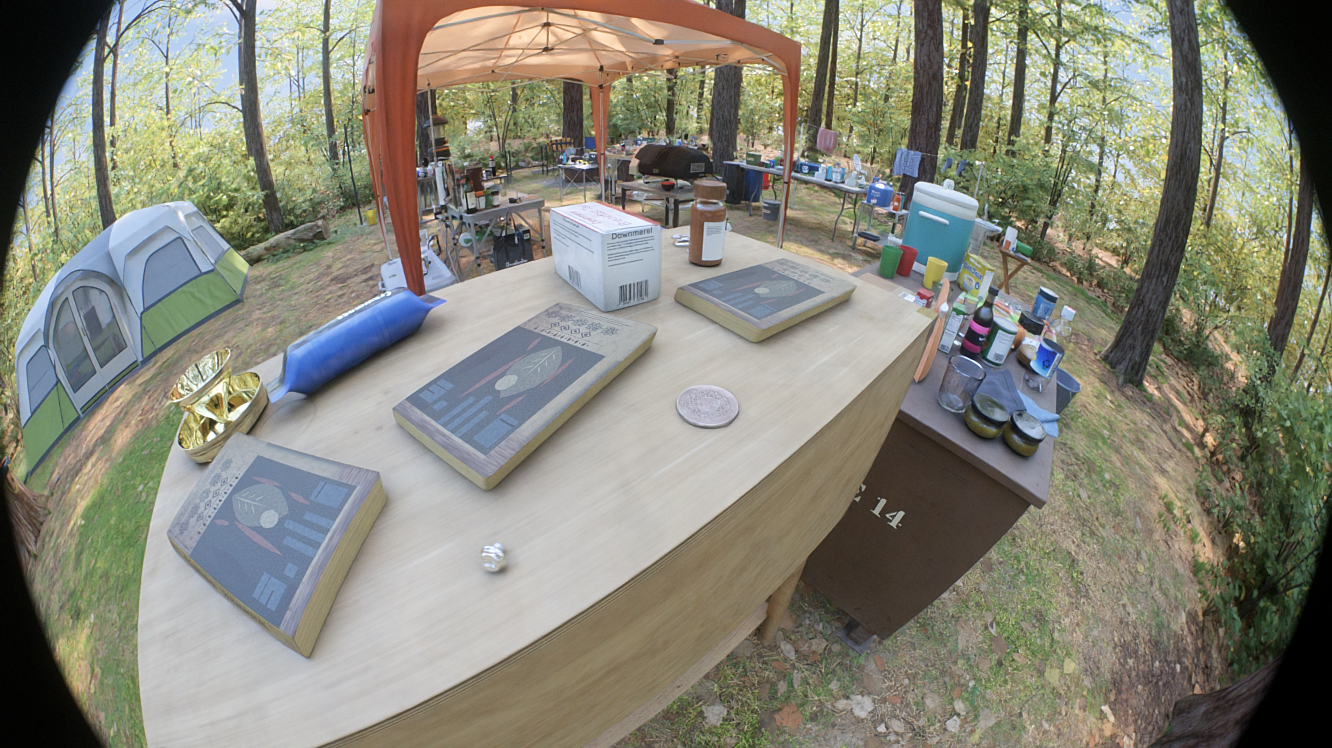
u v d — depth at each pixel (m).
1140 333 2.125
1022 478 0.508
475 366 0.267
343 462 0.205
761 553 0.322
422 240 3.128
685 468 0.222
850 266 3.865
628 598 0.177
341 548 0.145
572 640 0.162
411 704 0.105
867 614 0.925
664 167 2.956
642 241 0.349
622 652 0.221
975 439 0.591
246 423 0.206
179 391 0.169
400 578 0.152
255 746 0.056
